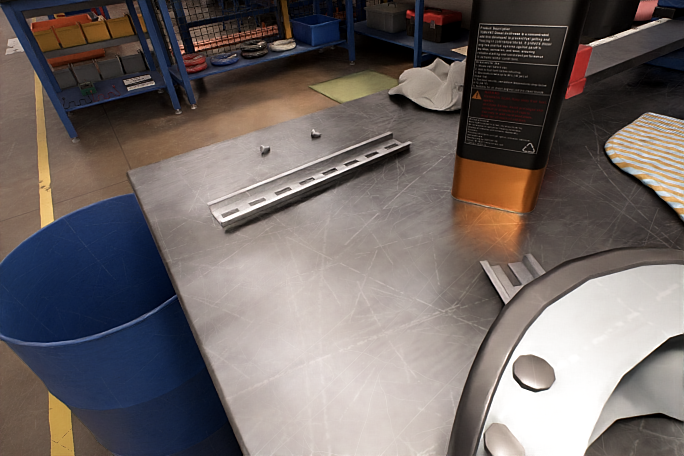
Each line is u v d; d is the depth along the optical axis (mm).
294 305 254
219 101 2827
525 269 262
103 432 742
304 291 263
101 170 2142
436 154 392
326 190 356
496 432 125
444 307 244
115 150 2324
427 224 308
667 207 303
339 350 226
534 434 121
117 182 2027
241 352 230
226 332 242
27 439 1020
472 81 271
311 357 224
